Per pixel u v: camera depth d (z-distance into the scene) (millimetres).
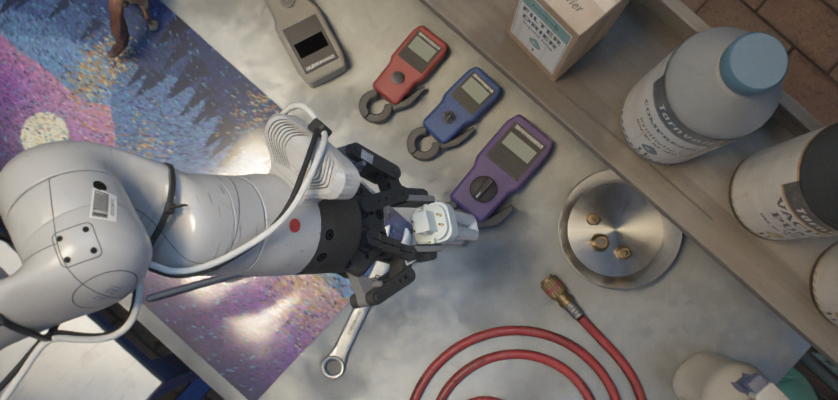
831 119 2044
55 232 518
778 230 791
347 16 1185
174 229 596
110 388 1248
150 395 1248
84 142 565
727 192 870
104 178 551
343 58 1150
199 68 1178
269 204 637
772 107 681
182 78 1178
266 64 1181
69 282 519
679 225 872
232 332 1159
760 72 622
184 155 1172
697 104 674
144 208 602
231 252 607
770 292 865
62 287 520
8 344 559
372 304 734
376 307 1163
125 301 1163
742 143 873
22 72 1178
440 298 1163
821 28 2056
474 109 1147
